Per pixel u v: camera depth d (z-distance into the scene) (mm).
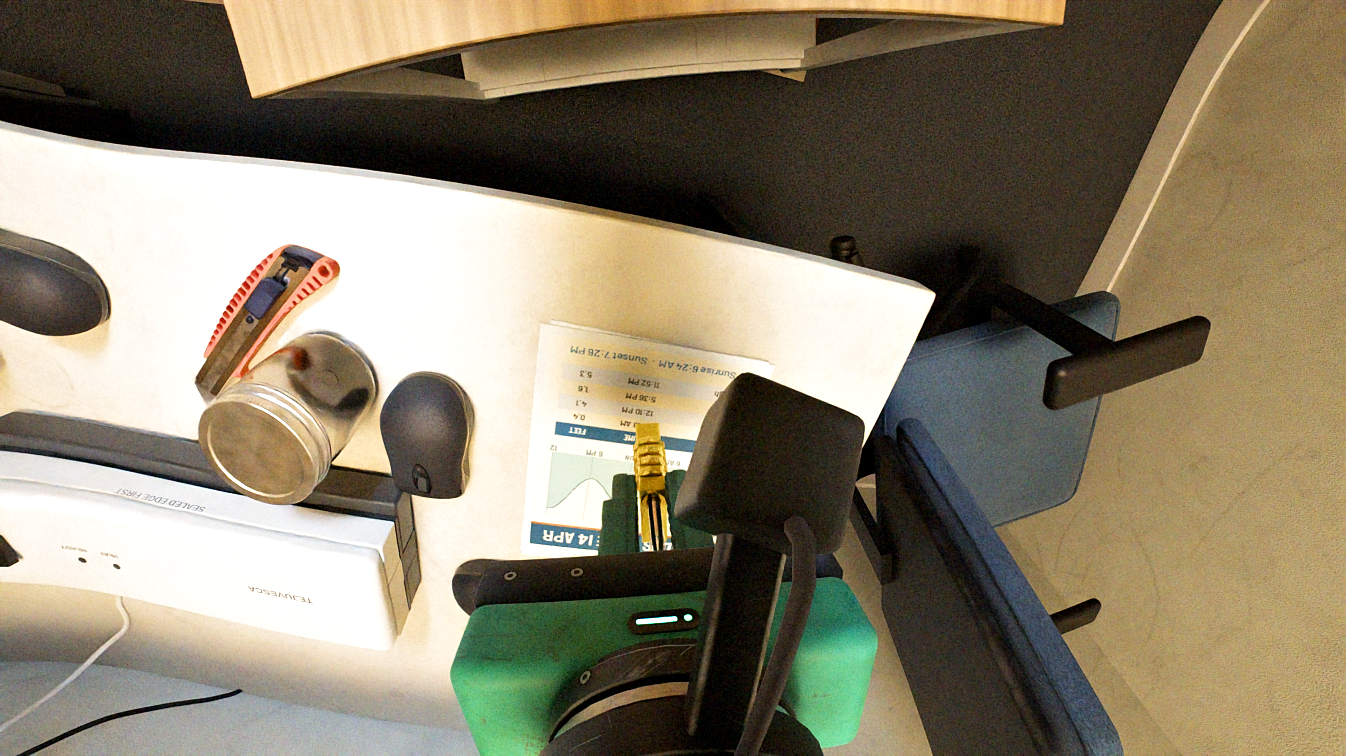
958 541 460
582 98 856
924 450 548
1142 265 983
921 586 540
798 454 73
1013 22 292
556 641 119
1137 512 933
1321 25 681
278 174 242
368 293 286
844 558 1060
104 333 272
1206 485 795
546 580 143
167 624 445
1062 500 882
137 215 238
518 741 117
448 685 522
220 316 280
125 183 227
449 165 891
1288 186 696
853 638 117
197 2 667
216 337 276
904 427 592
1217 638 720
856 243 1048
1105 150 964
